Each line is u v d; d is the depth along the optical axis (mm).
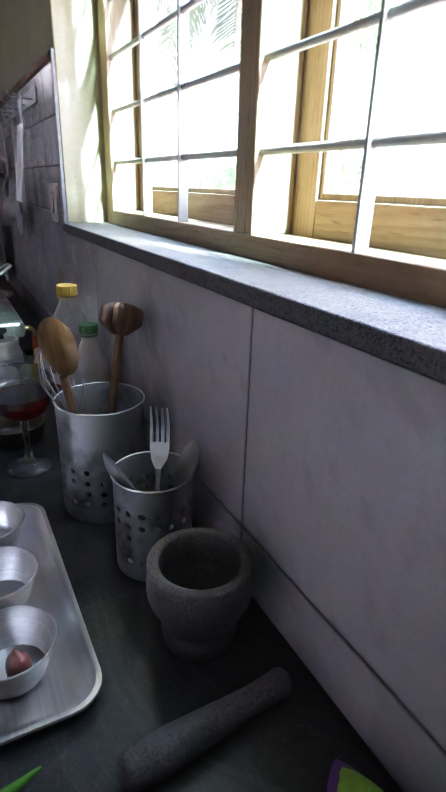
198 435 681
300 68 637
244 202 688
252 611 593
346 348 395
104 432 682
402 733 407
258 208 677
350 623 446
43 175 1332
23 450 928
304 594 506
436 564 348
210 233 786
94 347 897
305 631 515
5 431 986
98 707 478
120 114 1129
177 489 593
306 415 456
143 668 518
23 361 1311
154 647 542
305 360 444
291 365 464
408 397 347
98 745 446
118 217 1168
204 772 428
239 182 691
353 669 452
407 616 381
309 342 435
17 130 1312
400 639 392
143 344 824
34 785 415
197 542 570
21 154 1282
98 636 553
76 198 1193
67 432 690
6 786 406
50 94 1128
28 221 1655
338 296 462
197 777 424
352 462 410
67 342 618
